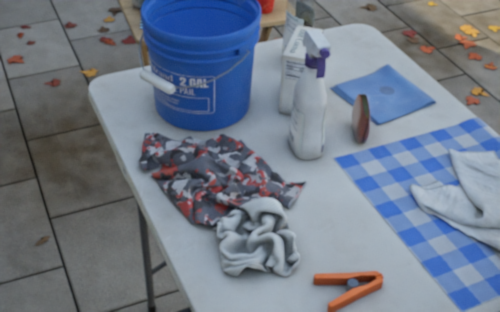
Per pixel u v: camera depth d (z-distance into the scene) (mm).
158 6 1462
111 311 2014
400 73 1669
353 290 1126
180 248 1212
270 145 1440
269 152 1423
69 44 3136
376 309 1122
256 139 1454
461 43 3249
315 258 1204
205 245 1219
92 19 3317
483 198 1292
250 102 1556
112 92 1569
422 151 1439
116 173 2469
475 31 3340
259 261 1161
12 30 3216
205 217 1251
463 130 1499
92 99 1558
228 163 1372
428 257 1211
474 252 1222
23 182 2413
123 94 1565
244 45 1362
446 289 1157
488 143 1460
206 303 1121
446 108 1563
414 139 1470
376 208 1304
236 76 1407
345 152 1430
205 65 1356
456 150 1445
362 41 1780
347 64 1692
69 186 2405
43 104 2774
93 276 2103
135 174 1358
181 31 1539
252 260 1154
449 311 1123
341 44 1764
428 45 3224
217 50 1338
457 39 3277
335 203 1312
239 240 1196
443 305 1132
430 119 1528
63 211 2312
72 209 2321
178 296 2055
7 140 2592
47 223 2267
